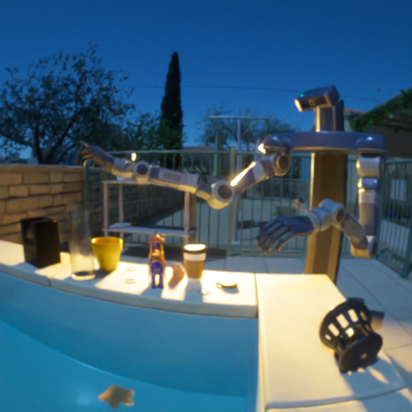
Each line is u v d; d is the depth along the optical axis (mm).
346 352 319
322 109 981
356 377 317
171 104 14787
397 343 1022
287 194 13192
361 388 286
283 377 352
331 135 950
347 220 733
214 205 997
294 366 378
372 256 832
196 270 763
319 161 1129
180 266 833
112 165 877
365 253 829
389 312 1386
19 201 1991
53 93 5142
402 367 817
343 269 2350
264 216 6096
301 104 1013
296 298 661
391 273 2107
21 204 2020
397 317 1293
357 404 254
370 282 1955
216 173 4061
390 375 294
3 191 1779
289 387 325
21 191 2011
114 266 837
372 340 312
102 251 798
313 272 1175
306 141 1019
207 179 13694
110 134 8059
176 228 2783
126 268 870
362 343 312
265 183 13294
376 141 812
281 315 572
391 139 6209
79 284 699
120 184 2915
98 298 692
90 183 3267
